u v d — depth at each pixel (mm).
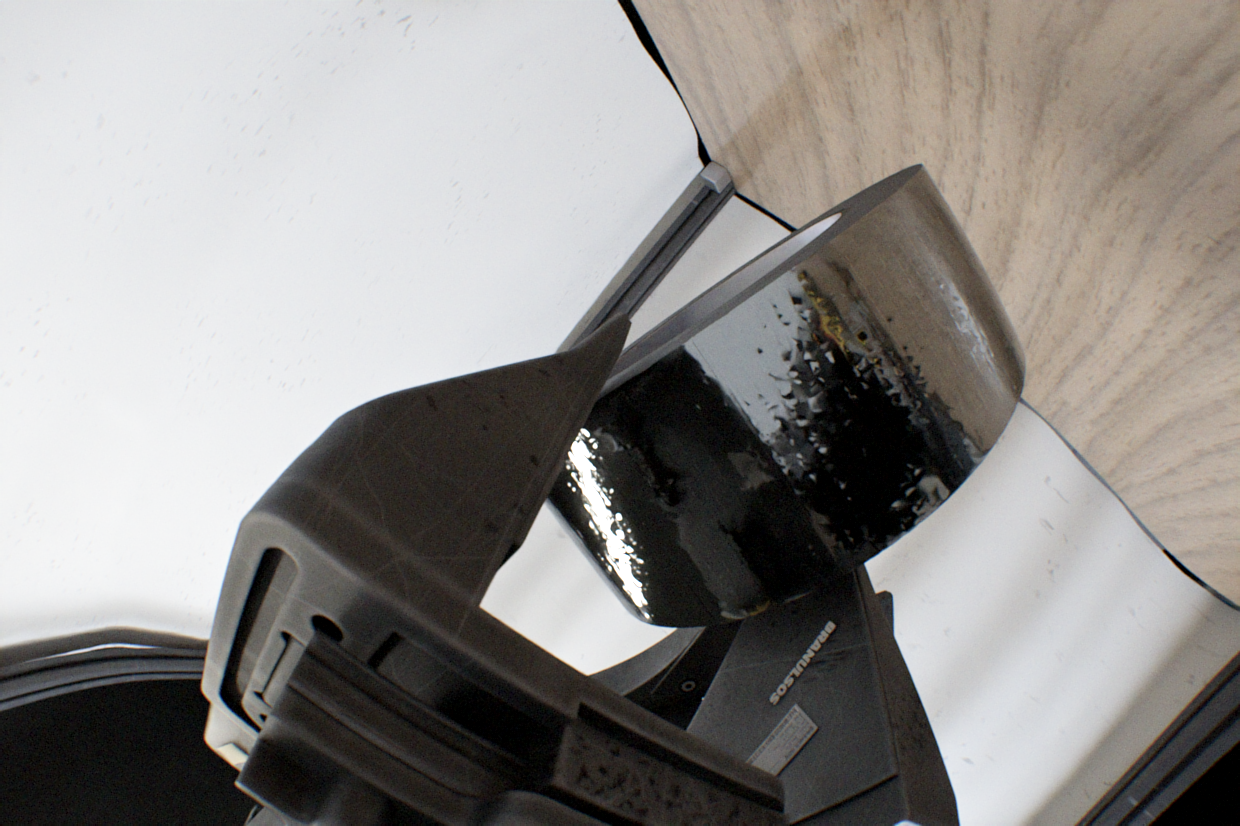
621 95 639
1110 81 207
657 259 847
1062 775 547
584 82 596
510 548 60
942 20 269
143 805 1402
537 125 593
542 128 600
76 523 395
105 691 1576
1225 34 170
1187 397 335
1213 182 208
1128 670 547
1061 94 240
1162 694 521
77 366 341
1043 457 653
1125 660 553
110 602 473
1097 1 185
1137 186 243
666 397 102
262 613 52
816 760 88
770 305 95
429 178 546
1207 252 236
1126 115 215
